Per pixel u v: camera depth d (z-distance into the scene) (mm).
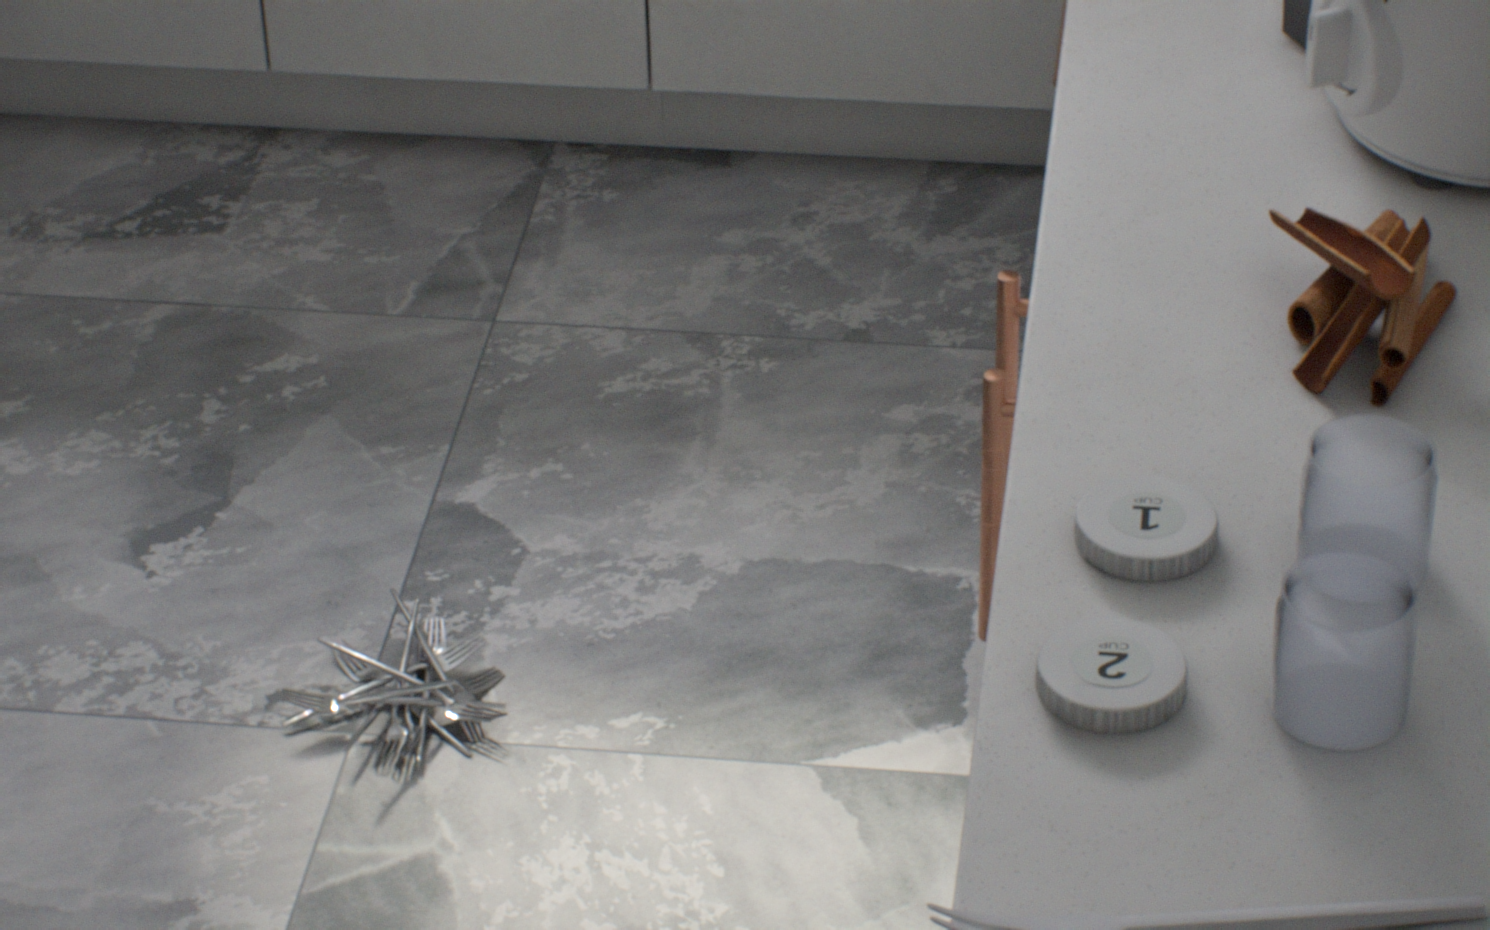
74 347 3403
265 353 3389
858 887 2782
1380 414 1707
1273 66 1974
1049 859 1461
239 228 3567
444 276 3490
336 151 3683
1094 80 1965
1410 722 1526
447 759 2913
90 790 2890
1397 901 1426
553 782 2888
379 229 3561
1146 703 1519
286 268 3507
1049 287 1801
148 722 2957
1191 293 1794
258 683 2995
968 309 3426
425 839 2836
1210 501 1633
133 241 3552
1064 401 1721
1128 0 2037
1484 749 1511
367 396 3329
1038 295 1795
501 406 3312
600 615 3060
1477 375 1732
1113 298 1792
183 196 3618
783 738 2926
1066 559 1622
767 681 2985
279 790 2886
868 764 2898
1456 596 1595
